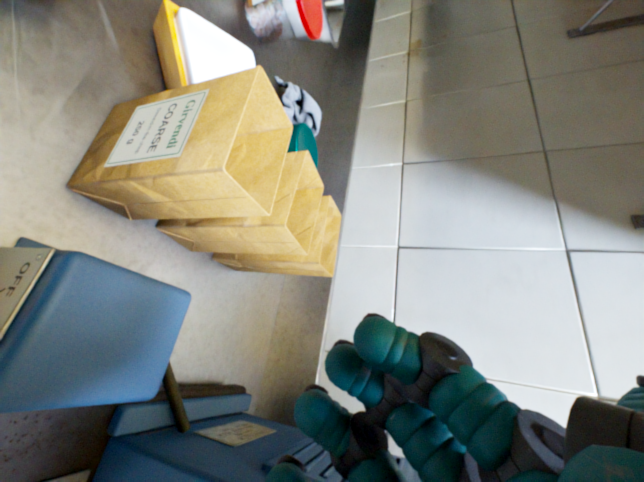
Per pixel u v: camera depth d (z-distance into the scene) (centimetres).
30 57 18.0
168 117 18.6
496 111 55.6
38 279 12.0
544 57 57.6
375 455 7.7
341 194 56.7
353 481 7.5
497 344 38.3
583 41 56.1
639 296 35.5
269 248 25.6
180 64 24.9
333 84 74.5
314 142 36.9
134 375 14.9
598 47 54.3
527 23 63.8
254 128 22.9
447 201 50.4
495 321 39.6
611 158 44.2
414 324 43.0
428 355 6.5
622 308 35.6
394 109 65.4
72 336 12.2
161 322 16.4
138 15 24.7
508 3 68.7
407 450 7.1
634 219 39.1
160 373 16.4
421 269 46.4
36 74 18.2
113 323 13.8
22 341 10.8
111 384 13.8
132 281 14.7
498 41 64.0
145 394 15.5
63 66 19.6
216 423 27.0
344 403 41.3
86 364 12.7
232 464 18.5
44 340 11.3
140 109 20.6
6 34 16.9
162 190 17.8
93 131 21.5
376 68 74.7
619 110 47.3
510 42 62.6
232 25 36.7
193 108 18.0
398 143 60.3
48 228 19.0
